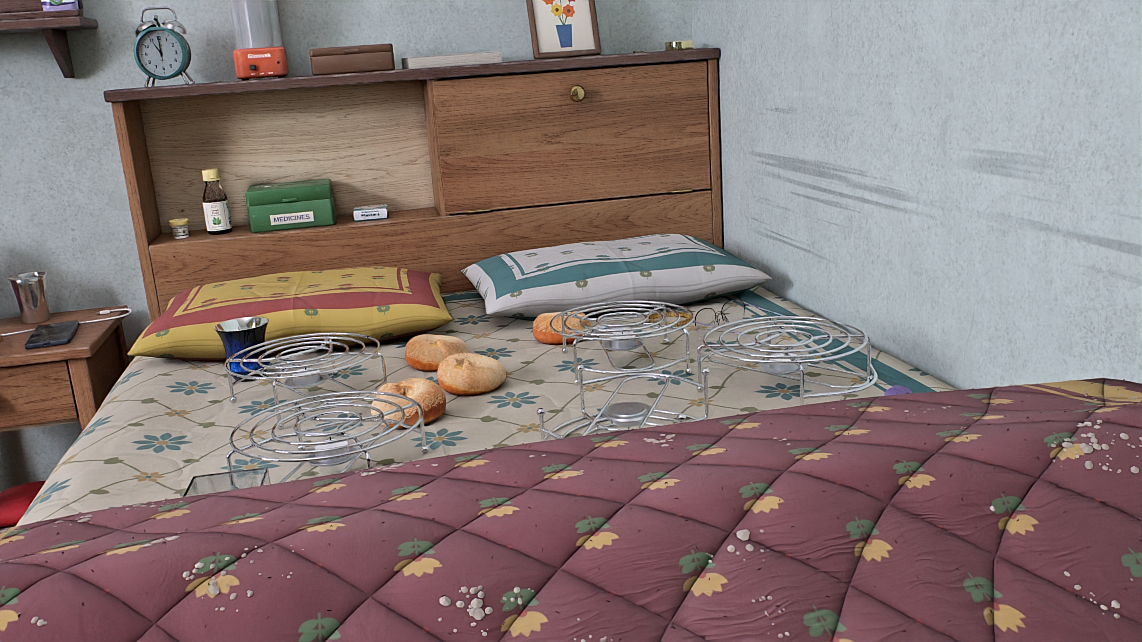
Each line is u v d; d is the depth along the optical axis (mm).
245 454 1114
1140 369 1070
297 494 854
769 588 677
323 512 767
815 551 700
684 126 2176
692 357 1589
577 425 1336
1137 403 885
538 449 906
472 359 1522
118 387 1643
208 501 866
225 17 2088
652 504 732
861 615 661
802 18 1750
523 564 684
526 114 2097
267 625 633
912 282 1499
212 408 1503
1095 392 975
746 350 1606
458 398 1473
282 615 639
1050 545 714
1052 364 1209
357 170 2205
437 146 2076
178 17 2069
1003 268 1280
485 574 676
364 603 650
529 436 1309
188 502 870
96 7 2033
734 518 718
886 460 771
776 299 1903
